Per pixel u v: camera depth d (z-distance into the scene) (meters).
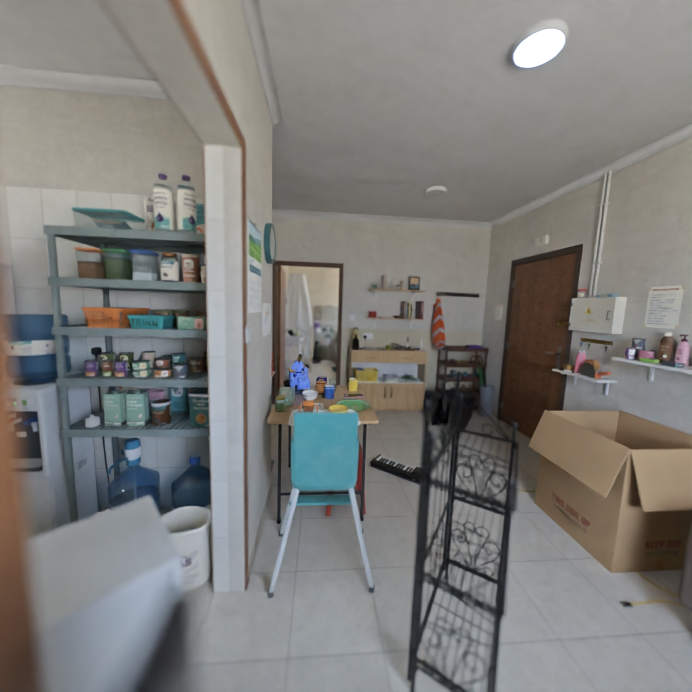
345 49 1.455
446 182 2.921
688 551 1.304
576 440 1.852
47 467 1.597
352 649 1.242
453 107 1.844
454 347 4.264
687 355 1.910
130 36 0.733
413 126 2.048
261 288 1.729
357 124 2.046
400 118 1.966
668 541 1.657
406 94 1.746
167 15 0.676
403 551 1.754
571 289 2.868
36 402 1.554
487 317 4.296
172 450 2.017
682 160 2.002
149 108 1.760
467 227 4.211
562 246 2.985
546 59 1.433
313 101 1.831
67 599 0.664
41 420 1.562
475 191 3.116
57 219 1.790
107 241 1.699
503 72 1.563
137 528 0.878
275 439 3.166
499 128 2.038
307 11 1.274
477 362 4.397
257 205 1.573
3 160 1.730
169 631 0.242
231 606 1.402
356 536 1.857
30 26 1.387
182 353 1.807
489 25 1.309
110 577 0.720
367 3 1.232
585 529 1.812
